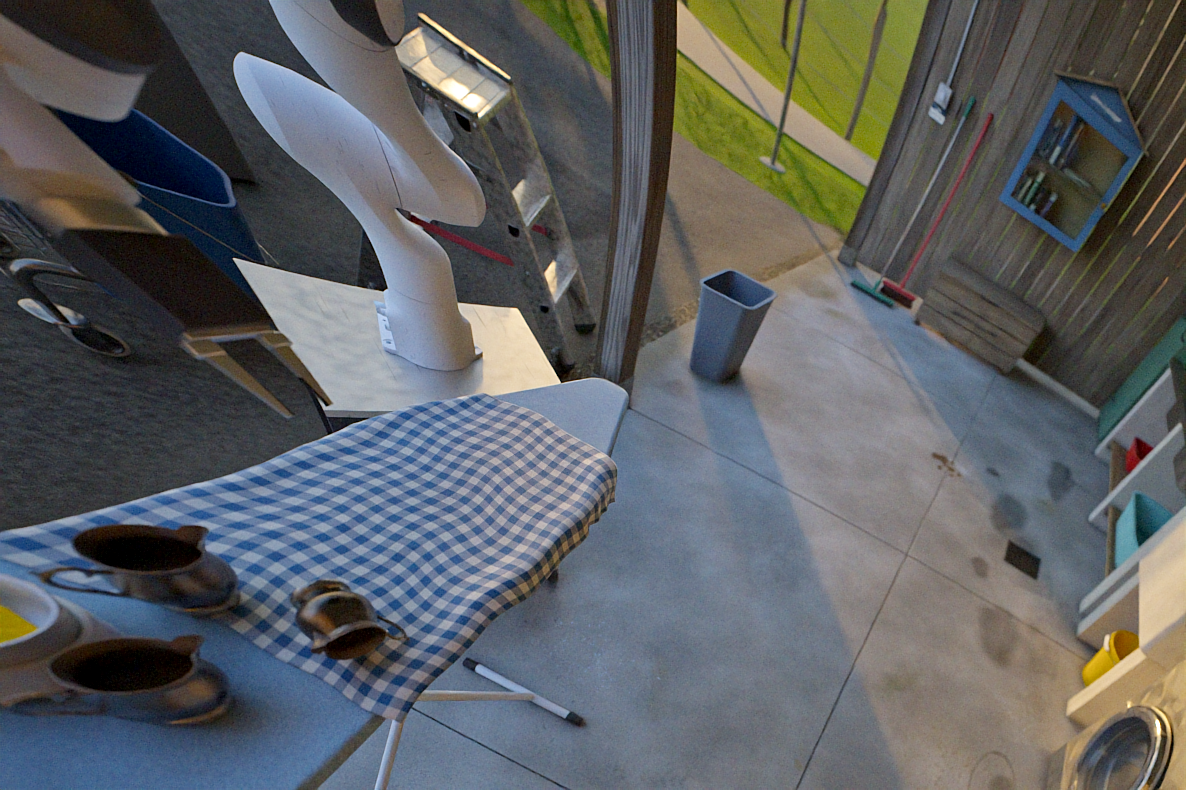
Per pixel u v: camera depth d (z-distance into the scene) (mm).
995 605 2764
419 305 1085
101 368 1537
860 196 5335
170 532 595
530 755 1557
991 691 2474
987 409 3806
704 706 1875
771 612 2173
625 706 1755
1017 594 2882
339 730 641
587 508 960
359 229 2200
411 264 1029
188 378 1615
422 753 1422
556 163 3141
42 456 1384
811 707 2052
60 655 514
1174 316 3929
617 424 1092
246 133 2185
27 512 1317
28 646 524
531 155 1941
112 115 572
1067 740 2537
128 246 549
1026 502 3376
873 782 2017
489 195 1756
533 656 1690
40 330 1529
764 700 1984
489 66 1788
